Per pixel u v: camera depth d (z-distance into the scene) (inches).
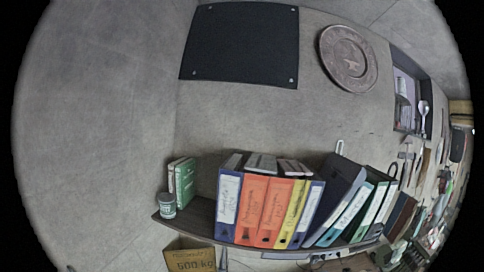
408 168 21.69
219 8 24.92
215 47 25.89
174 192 23.69
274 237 16.78
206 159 29.32
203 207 26.22
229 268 32.13
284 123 26.55
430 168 18.54
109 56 10.78
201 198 29.38
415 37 10.21
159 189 25.32
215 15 25.21
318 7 21.71
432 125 17.87
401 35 14.08
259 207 16.63
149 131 21.72
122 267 10.23
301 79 25.34
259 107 26.95
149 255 18.58
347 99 24.20
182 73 27.30
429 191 18.18
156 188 24.31
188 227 19.58
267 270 30.40
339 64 23.57
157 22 16.73
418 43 10.78
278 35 23.98
